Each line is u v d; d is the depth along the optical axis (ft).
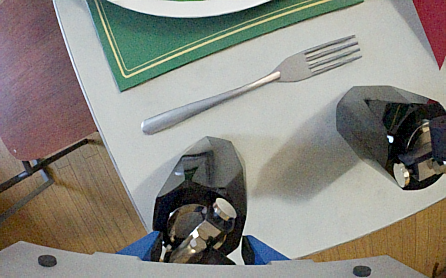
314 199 0.852
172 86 0.794
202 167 0.570
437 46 0.687
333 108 0.782
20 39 1.729
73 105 1.823
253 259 0.432
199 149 0.688
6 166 3.652
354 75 0.756
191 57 0.756
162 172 0.858
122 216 3.687
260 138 0.815
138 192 0.880
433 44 0.698
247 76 0.776
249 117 0.803
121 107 0.817
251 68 0.770
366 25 0.719
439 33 0.653
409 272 0.239
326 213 0.862
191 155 0.653
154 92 0.801
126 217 3.686
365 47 0.734
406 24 0.706
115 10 0.733
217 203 0.452
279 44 0.750
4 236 4.030
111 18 0.739
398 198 0.837
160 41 0.749
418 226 3.498
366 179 0.827
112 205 3.656
